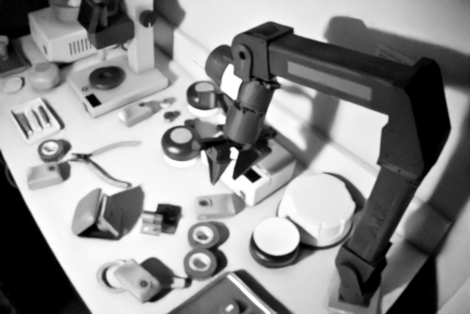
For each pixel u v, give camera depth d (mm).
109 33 923
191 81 1110
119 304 558
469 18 584
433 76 457
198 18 1072
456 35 606
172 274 628
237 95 621
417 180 449
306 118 889
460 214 675
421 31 646
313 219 704
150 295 562
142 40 1014
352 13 732
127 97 971
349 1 730
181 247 678
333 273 672
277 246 654
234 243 704
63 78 1029
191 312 569
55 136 851
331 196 756
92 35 911
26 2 1783
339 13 752
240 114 616
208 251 662
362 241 542
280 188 836
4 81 954
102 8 896
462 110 628
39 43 1084
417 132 416
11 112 873
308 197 748
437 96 459
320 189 769
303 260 690
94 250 635
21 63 1042
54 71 970
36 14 1108
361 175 790
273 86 606
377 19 699
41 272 1301
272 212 779
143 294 552
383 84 448
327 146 835
